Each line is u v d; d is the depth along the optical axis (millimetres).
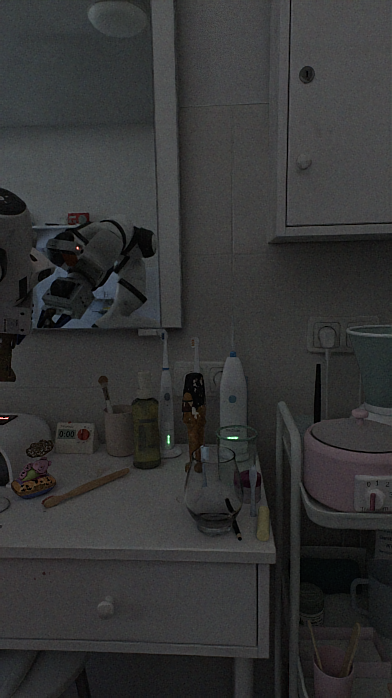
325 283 963
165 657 1139
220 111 921
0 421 874
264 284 972
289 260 960
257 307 981
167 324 970
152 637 654
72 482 820
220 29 906
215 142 932
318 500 651
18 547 631
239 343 996
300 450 678
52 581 650
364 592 963
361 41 735
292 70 748
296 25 737
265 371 1003
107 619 626
